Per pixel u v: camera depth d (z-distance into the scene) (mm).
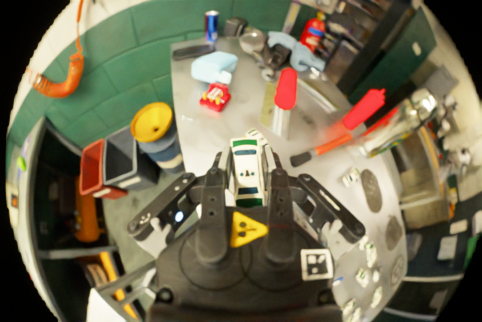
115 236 831
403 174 1342
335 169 342
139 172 751
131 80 525
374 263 263
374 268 257
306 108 402
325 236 66
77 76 266
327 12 435
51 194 326
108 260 606
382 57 745
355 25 1125
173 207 78
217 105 333
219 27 478
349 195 323
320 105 422
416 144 1021
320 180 324
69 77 206
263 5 401
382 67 843
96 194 679
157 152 722
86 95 394
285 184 89
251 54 450
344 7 889
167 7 280
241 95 377
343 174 342
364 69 1008
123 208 934
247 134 317
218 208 67
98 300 164
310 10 408
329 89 476
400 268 256
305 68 483
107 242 787
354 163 363
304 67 487
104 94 480
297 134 359
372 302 207
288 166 322
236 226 65
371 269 256
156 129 769
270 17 477
